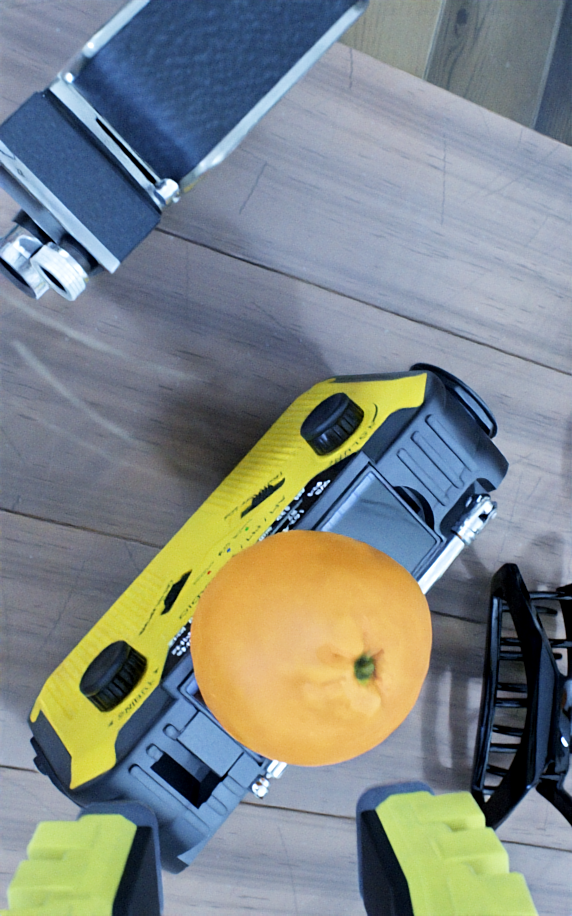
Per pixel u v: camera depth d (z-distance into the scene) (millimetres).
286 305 393
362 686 239
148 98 245
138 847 173
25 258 279
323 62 395
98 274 270
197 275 380
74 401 365
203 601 257
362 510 295
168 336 377
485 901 153
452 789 426
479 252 422
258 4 253
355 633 239
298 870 402
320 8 259
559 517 441
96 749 282
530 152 430
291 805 400
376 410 316
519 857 439
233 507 345
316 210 396
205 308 381
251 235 387
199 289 380
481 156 421
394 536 299
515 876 158
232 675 242
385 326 408
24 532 360
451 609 423
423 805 177
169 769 283
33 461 361
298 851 402
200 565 328
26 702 362
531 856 441
